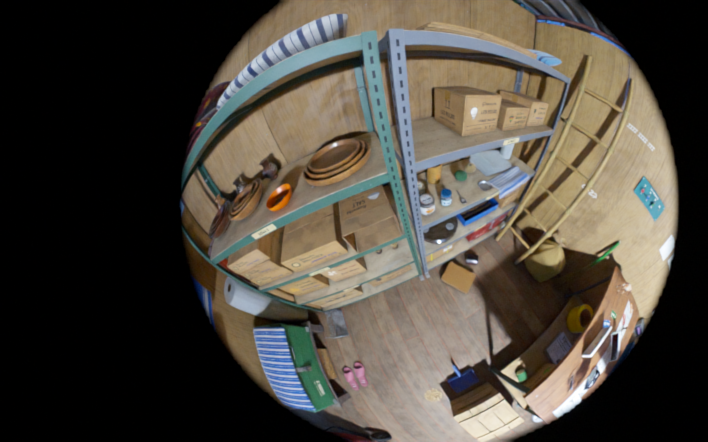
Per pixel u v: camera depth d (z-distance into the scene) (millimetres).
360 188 507
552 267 1152
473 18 492
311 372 519
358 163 514
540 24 506
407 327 1197
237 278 387
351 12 295
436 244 1245
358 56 473
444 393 724
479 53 582
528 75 938
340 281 1022
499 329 1123
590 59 372
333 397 446
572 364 313
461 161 1287
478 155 1208
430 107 863
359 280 1040
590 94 565
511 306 1263
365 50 235
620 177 579
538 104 746
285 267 596
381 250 1202
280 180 545
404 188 1080
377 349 1030
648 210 346
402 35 240
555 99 864
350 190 491
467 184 1091
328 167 472
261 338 393
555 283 1334
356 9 292
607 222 762
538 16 451
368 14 339
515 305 1262
